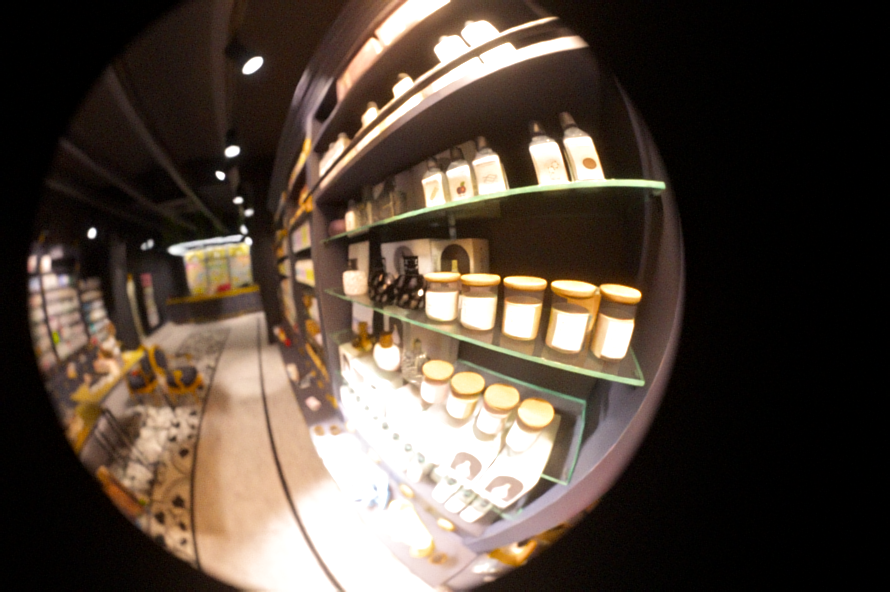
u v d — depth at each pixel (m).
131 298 3.802
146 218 2.938
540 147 0.138
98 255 1.451
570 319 0.139
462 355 0.591
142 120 0.525
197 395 1.934
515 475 0.143
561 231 0.263
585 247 0.206
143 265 3.899
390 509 0.405
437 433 0.377
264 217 3.843
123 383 1.303
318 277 0.938
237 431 1.482
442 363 0.446
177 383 1.580
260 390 2.380
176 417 1.320
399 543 0.200
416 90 0.209
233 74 0.600
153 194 2.224
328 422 1.087
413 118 0.288
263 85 1.538
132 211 2.193
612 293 0.078
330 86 0.583
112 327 0.772
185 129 1.690
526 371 0.364
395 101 0.251
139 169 1.793
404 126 0.320
